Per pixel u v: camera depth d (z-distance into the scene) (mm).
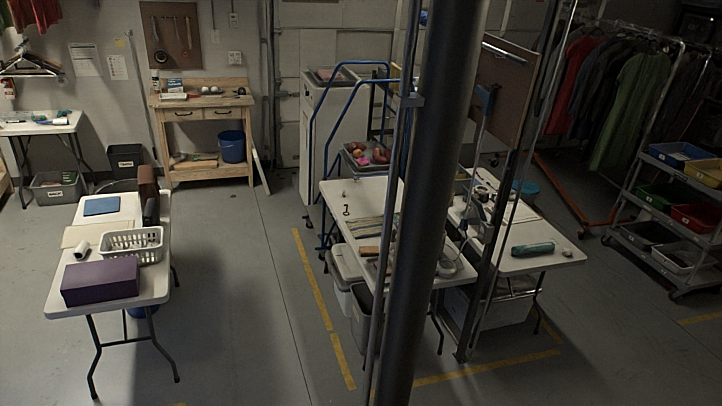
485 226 2431
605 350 3157
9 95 3891
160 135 4151
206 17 4130
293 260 3747
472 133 5590
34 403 2535
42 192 4073
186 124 4568
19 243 3687
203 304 3259
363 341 2884
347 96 3685
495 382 2868
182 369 2788
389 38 4715
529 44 5188
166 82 4293
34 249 3637
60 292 2085
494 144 5779
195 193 4522
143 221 2569
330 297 3410
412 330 898
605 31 5399
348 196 3187
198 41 4189
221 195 4524
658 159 3671
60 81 3932
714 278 3650
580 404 2775
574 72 4365
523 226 3016
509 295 3065
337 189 3259
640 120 4075
